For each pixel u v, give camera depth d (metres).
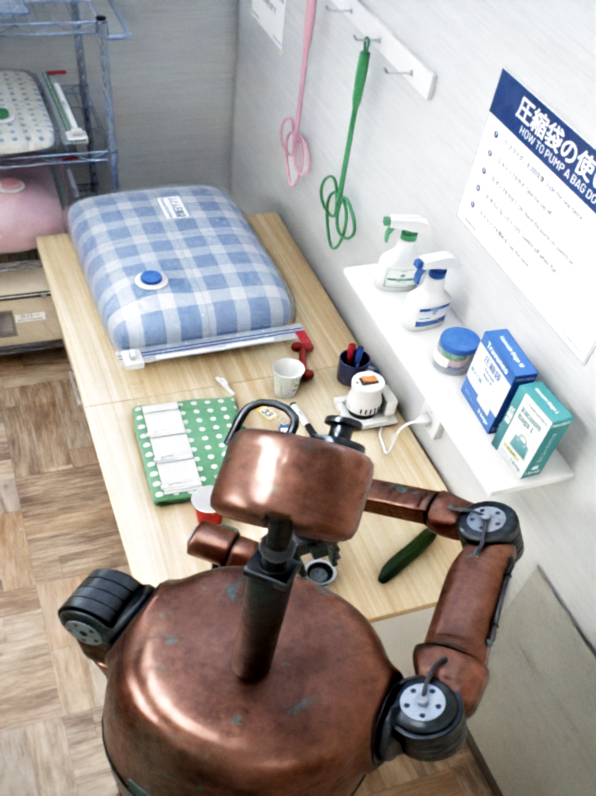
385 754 1.170
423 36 1.752
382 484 1.585
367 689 1.164
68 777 2.202
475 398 1.657
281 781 1.084
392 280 1.884
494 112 1.569
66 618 1.261
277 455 0.837
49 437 2.983
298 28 2.363
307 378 2.294
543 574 1.777
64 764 2.223
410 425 2.252
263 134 2.850
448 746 1.179
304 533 0.861
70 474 2.880
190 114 3.068
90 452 2.954
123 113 2.982
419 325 1.811
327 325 2.480
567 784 1.884
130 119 3.009
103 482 2.870
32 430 2.997
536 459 1.521
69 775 2.205
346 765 1.129
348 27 2.068
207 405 2.158
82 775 2.208
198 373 2.289
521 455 1.536
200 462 2.024
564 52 1.360
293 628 1.214
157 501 1.945
